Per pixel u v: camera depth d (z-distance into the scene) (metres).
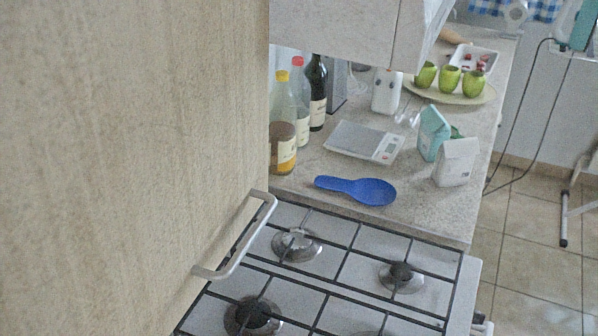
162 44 0.399
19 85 0.289
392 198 1.433
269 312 1.135
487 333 1.334
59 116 0.321
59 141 0.327
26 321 0.343
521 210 2.763
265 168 0.673
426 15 0.548
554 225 2.690
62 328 0.378
